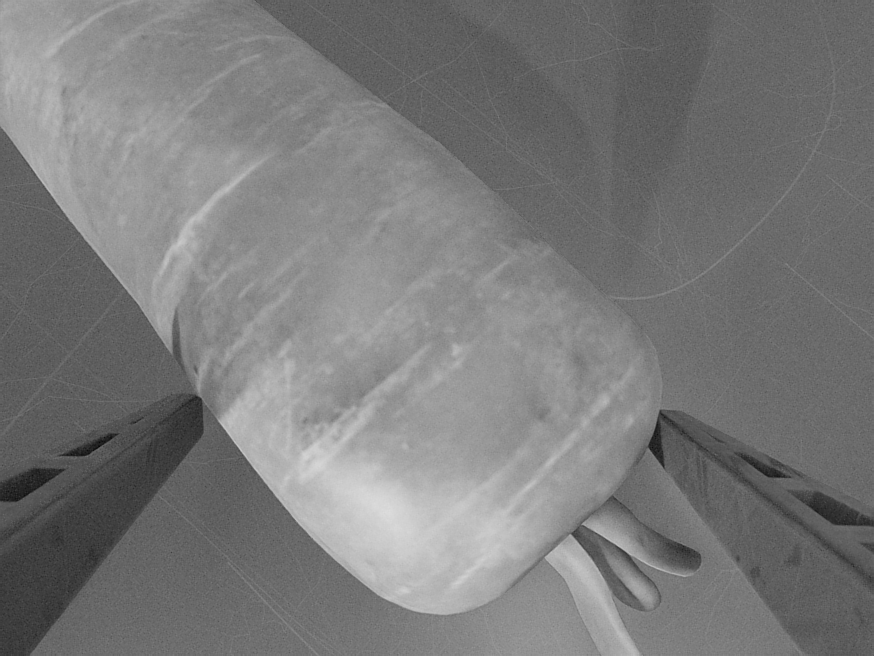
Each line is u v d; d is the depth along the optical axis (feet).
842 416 0.430
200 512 0.402
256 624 0.392
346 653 0.391
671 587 0.406
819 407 0.431
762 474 0.239
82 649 0.385
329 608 0.395
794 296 0.444
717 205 0.453
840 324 0.442
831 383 0.434
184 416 0.295
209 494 0.404
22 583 0.177
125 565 0.395
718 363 0.433
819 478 0.422
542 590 0.402
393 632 0.394
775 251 0.449
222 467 0.407
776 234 0.451
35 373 0.413
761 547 0.219
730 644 0.401
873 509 0.211
